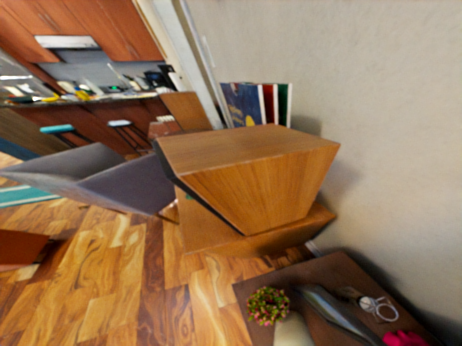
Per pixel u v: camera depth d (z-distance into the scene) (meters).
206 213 0.426
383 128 0.238
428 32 0.153
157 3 1.046
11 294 0.887
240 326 0.743
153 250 1.085
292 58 0.312
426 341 0.325
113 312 0.803
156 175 0.915
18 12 1.857
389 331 0.339
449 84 0.159
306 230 0.507
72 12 1.950
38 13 1.894
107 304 0.833
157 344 0.702
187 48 1.276
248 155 0.139
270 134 0.185
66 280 0.940
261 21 0.328
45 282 0.934
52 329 0.756
